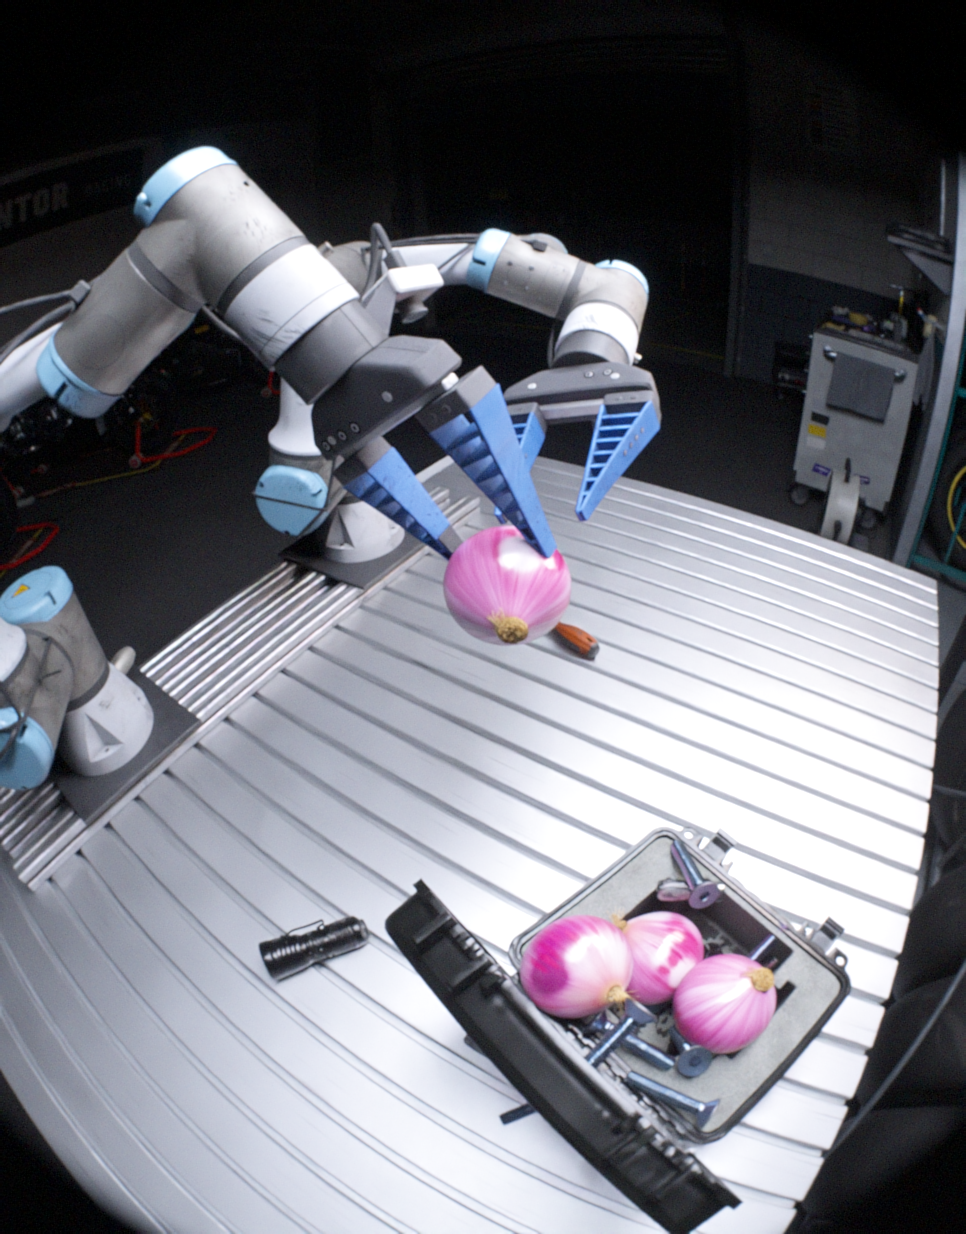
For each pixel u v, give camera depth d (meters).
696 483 2.885
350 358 0.280
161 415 3.690
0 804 0.533
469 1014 0.219
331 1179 0.309
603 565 0.868
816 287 3.560
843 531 2.170
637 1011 0.279
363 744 0.639
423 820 0.563
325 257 0.274
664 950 0.367
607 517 0.970
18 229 3.075
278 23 3.648
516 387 0.447
